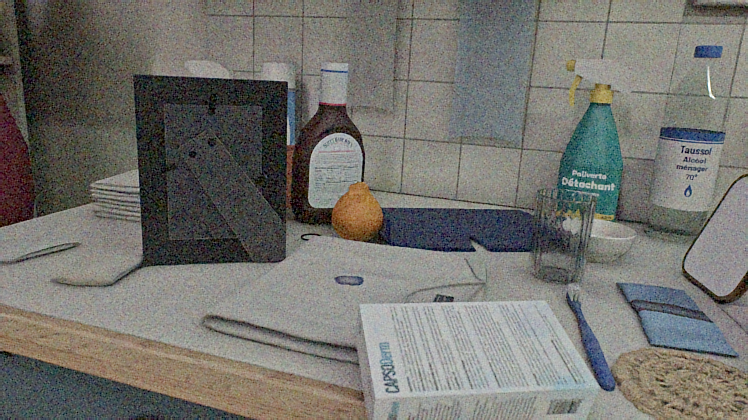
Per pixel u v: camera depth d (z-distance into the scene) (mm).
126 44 1161
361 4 971
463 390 334
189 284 556
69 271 539
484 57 922
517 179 948
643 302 549
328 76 748
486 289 582
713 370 428
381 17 935
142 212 582
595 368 422
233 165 588
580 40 869
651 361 436
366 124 1017
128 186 751
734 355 460
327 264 604
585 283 614
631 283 607
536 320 397
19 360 549
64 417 557
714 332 494
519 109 896
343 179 785
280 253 626
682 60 830
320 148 757
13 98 1221
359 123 1021
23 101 1232
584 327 490
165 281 560
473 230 786
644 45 842
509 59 910
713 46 735
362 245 650
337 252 629
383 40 972
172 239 597
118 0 1144
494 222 835
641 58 847
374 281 555
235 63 1078
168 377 426
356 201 698
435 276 587
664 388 400
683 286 620
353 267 600
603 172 799
